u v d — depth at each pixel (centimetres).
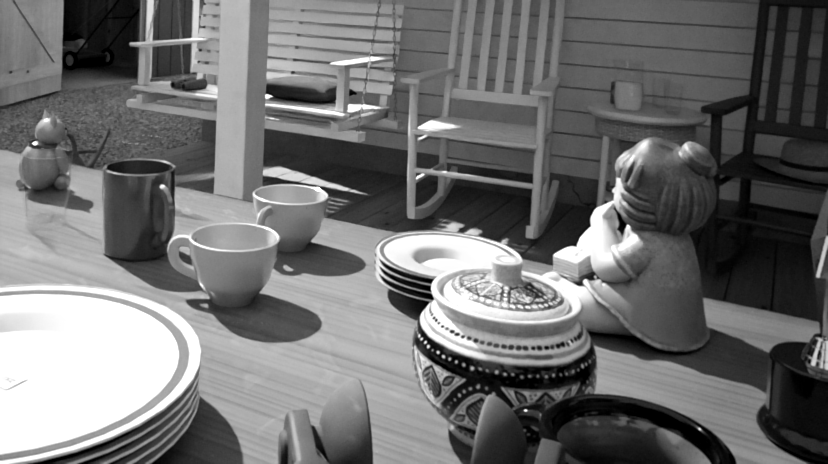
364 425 24.2
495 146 424.4
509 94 381.3
